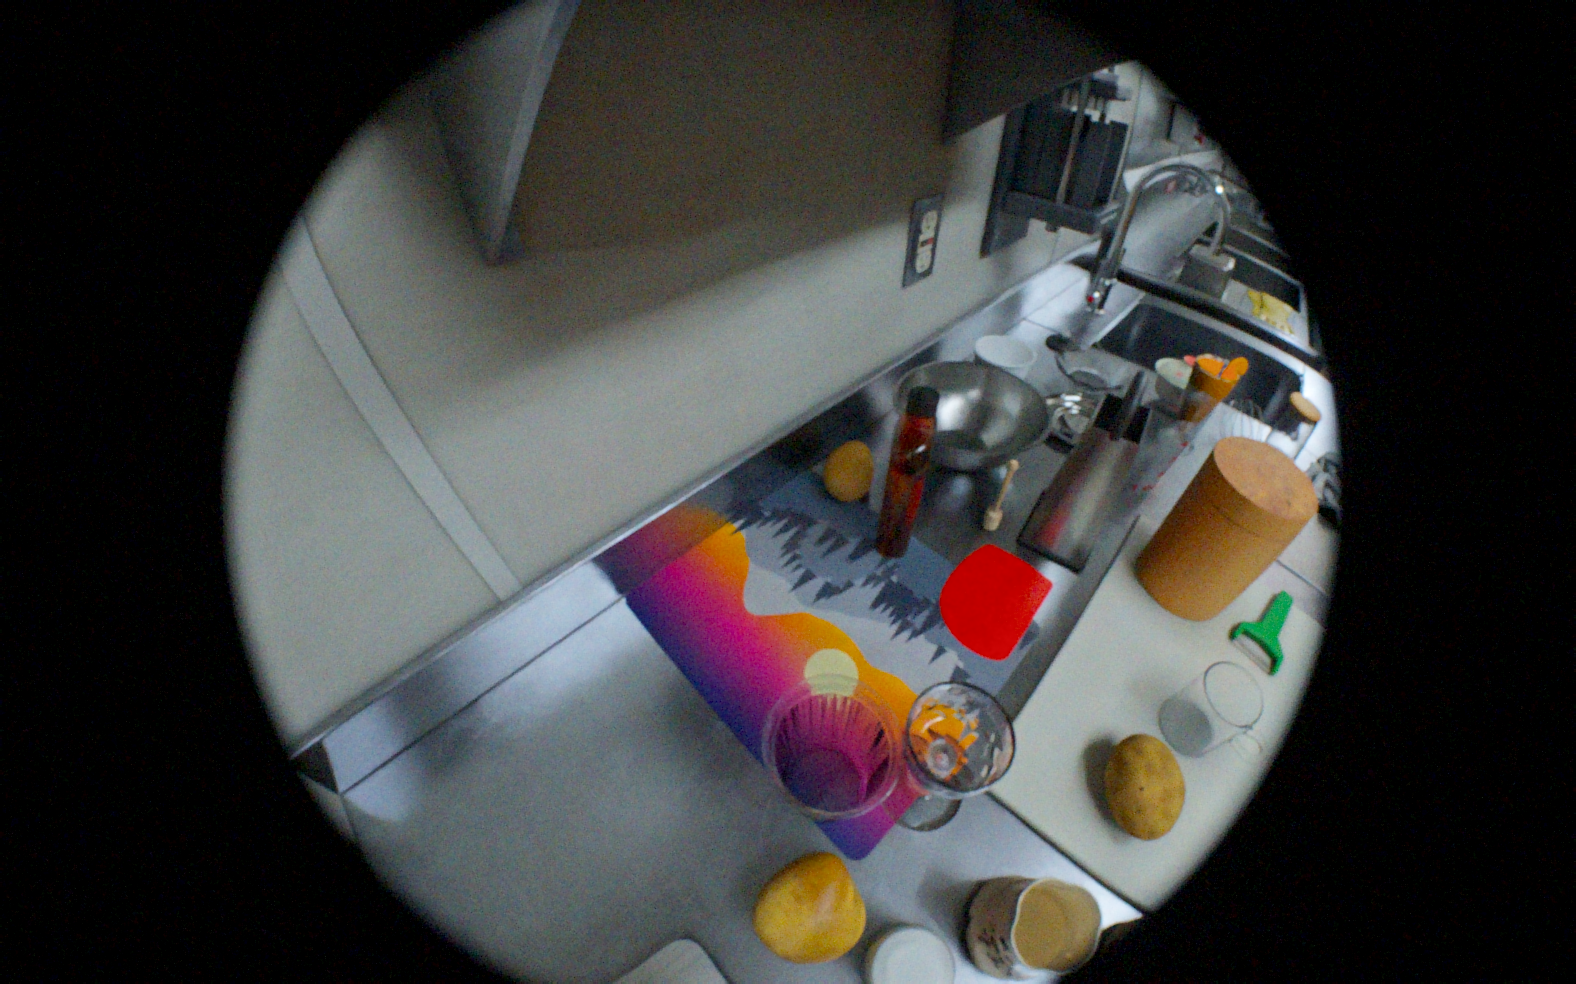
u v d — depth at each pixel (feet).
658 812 1.347
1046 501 1.821
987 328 3.010
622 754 1.464
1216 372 2.060
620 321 1.337
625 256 1.246
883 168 1.726
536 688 1.616
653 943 1.112
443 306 1.002
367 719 1.292
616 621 1.797
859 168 1.646
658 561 1.911
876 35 1.373
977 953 1.009
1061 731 1.423
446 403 1.114
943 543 2.005
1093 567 1.890
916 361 2.564
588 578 1.685
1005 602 1.789
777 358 1.875
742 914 1.163
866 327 2.185
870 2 1.284
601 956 1.082
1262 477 1.342
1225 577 1.455
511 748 1.472
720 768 1.433
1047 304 3.549
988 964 0.981
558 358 1.265
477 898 1.159
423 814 1.312
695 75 1.100
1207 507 1.429
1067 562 1.888
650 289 1.350
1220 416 2.565
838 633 1.732
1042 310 3.476
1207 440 2.418
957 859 1.233
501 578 1.479
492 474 1.297
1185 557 1.545
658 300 1.386
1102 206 2.177
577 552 1.666
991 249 2.515
